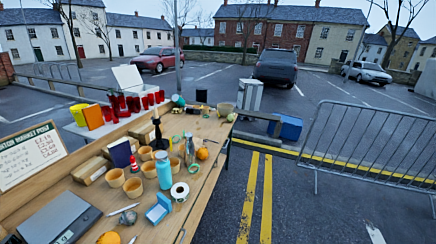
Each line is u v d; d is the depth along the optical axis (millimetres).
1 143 495
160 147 1054
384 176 1893
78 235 496
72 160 786
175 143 1115
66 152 755
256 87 2977
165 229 577
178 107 1763
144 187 751
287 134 2755
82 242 498
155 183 779
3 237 422
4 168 509
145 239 537
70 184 723
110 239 465
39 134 626
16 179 553
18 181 561
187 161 877
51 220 515
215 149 1074
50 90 4584
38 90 4781
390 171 1999
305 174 1968
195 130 1302
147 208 651
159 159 654
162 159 658
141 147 954
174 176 831
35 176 623
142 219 605
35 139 613
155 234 556
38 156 632
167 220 610
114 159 795
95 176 760
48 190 673
